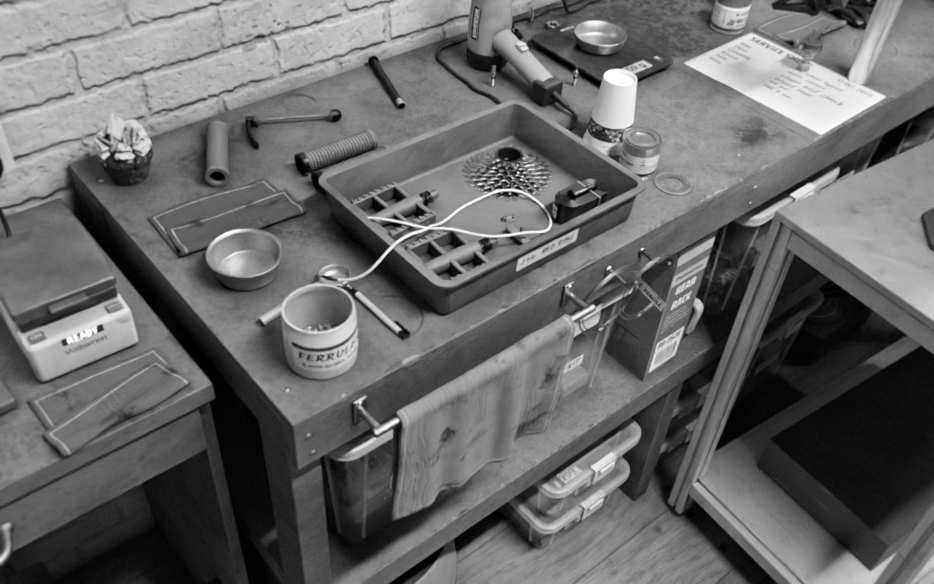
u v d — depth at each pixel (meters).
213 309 1.139
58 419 1.059
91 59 1.278
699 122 1.532
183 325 1.217
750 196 1.472
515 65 1.548
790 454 1.909
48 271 1.078
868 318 2.601
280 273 1.195
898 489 1.860
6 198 1.315
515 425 1.247
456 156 1.396
